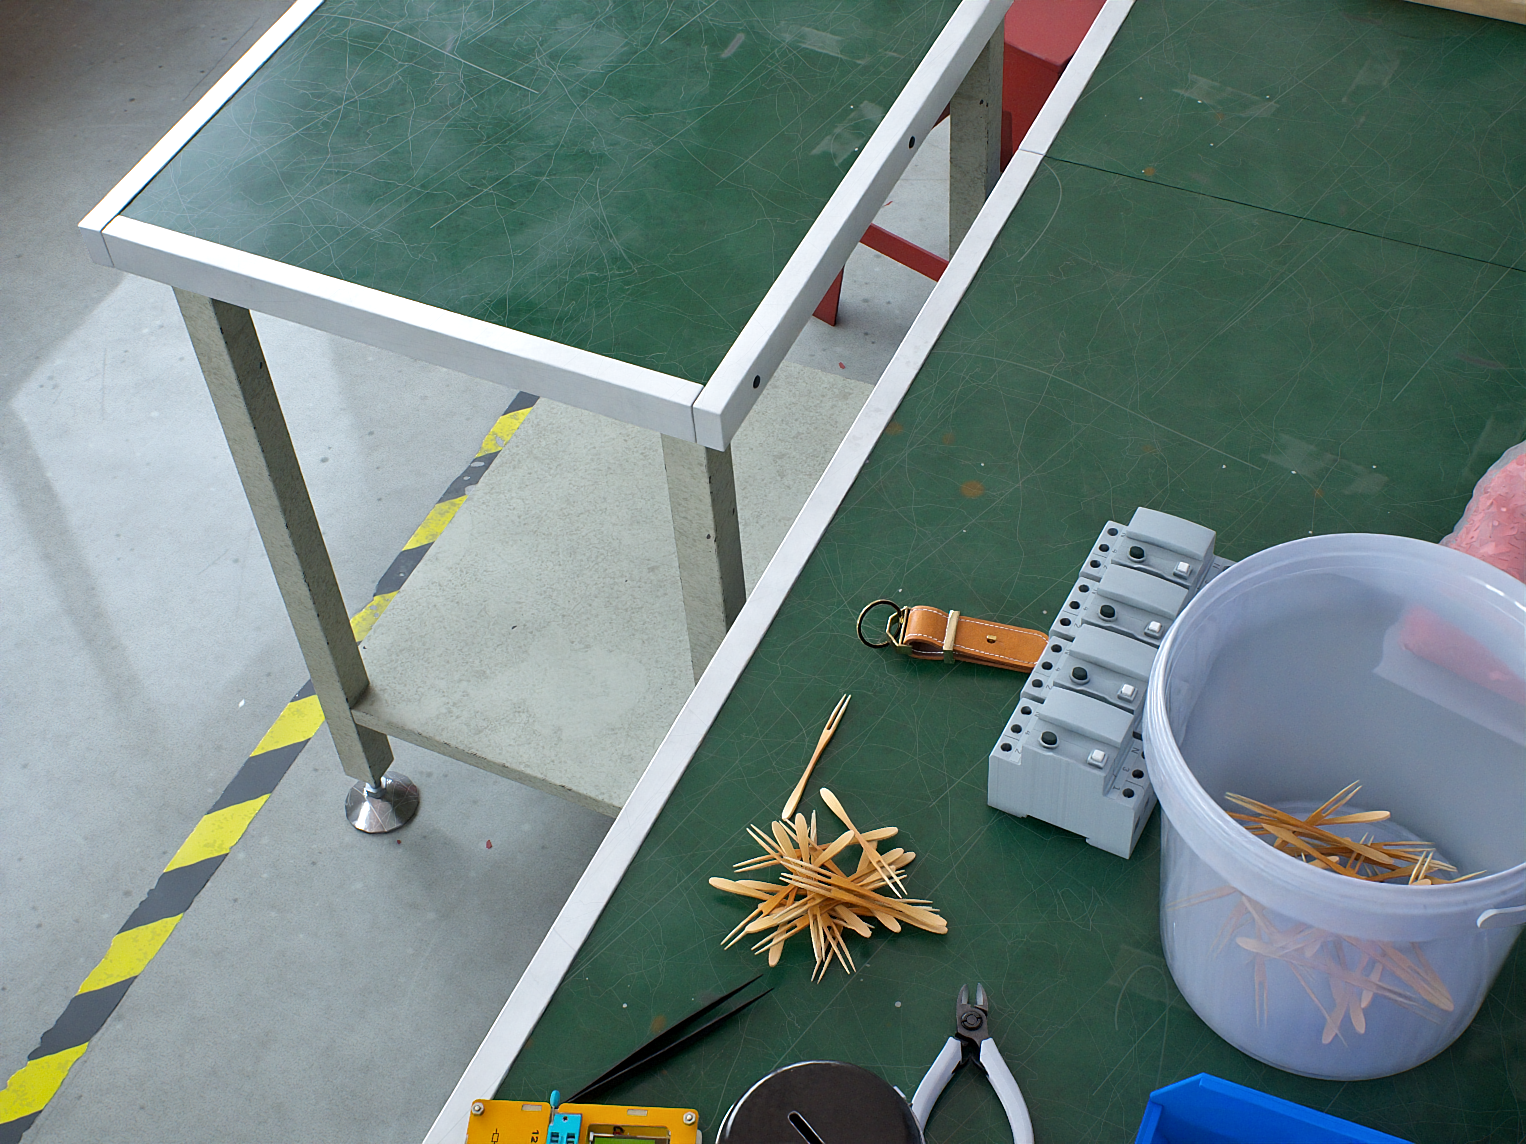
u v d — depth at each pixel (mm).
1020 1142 1020
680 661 1960
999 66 1806
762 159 1519
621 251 1465
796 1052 1069
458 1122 1054
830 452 2117
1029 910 1113
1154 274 1418
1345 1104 1034
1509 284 1391
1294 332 1375
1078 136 1514
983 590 1253
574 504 2093
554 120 1562
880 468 1320
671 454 1464
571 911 1128
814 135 1533
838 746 1188
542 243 1475
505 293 1444
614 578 2029
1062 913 1111
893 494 1306
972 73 1792
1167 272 1418
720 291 1433
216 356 1621
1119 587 1161
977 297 1414
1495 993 1067
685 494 1490
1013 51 2068
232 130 1577
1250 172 1478
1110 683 1128
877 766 1177
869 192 1495
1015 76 2084
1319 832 1100
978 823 1150
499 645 1985
